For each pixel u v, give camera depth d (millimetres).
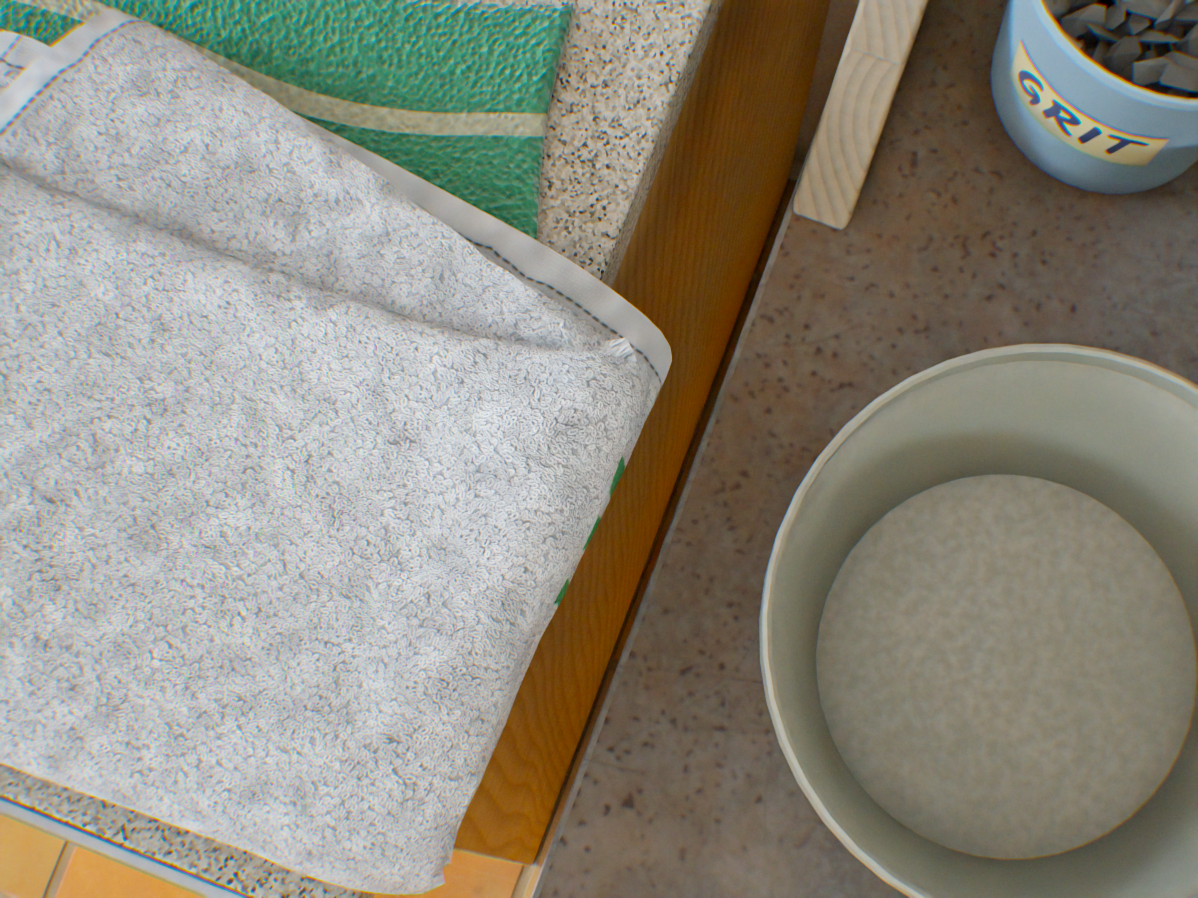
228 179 481
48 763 450
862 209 550
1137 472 505
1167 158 518
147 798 447
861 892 505
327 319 459
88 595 446
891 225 549
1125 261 547
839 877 506
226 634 444
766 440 534
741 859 507
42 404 459
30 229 468
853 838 442
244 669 442
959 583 521
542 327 465
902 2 510
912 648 517
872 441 476
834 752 501
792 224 549
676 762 513
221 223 479
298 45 516
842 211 545
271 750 437
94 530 451
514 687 446
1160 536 517
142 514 453
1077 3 522
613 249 507
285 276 467
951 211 551
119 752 444
